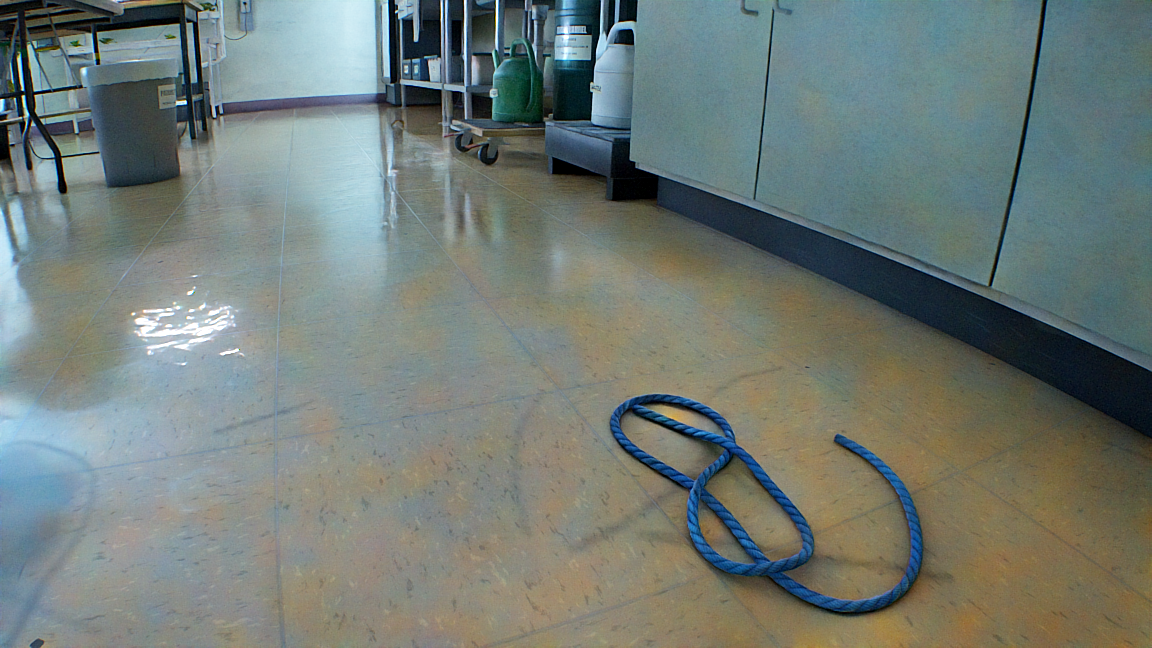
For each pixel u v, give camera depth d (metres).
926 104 0.773
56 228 1.367
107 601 0.378
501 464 0.573
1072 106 0.590
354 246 1.207
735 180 1.187
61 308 0.875
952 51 0.718
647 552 0.473
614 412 0.649
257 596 0.405
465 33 2.992
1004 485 0.550
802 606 0.422
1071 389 0.720
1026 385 0.749
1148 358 0.569
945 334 0.900
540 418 0.649
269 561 0.438
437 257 1.150
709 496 0.525
